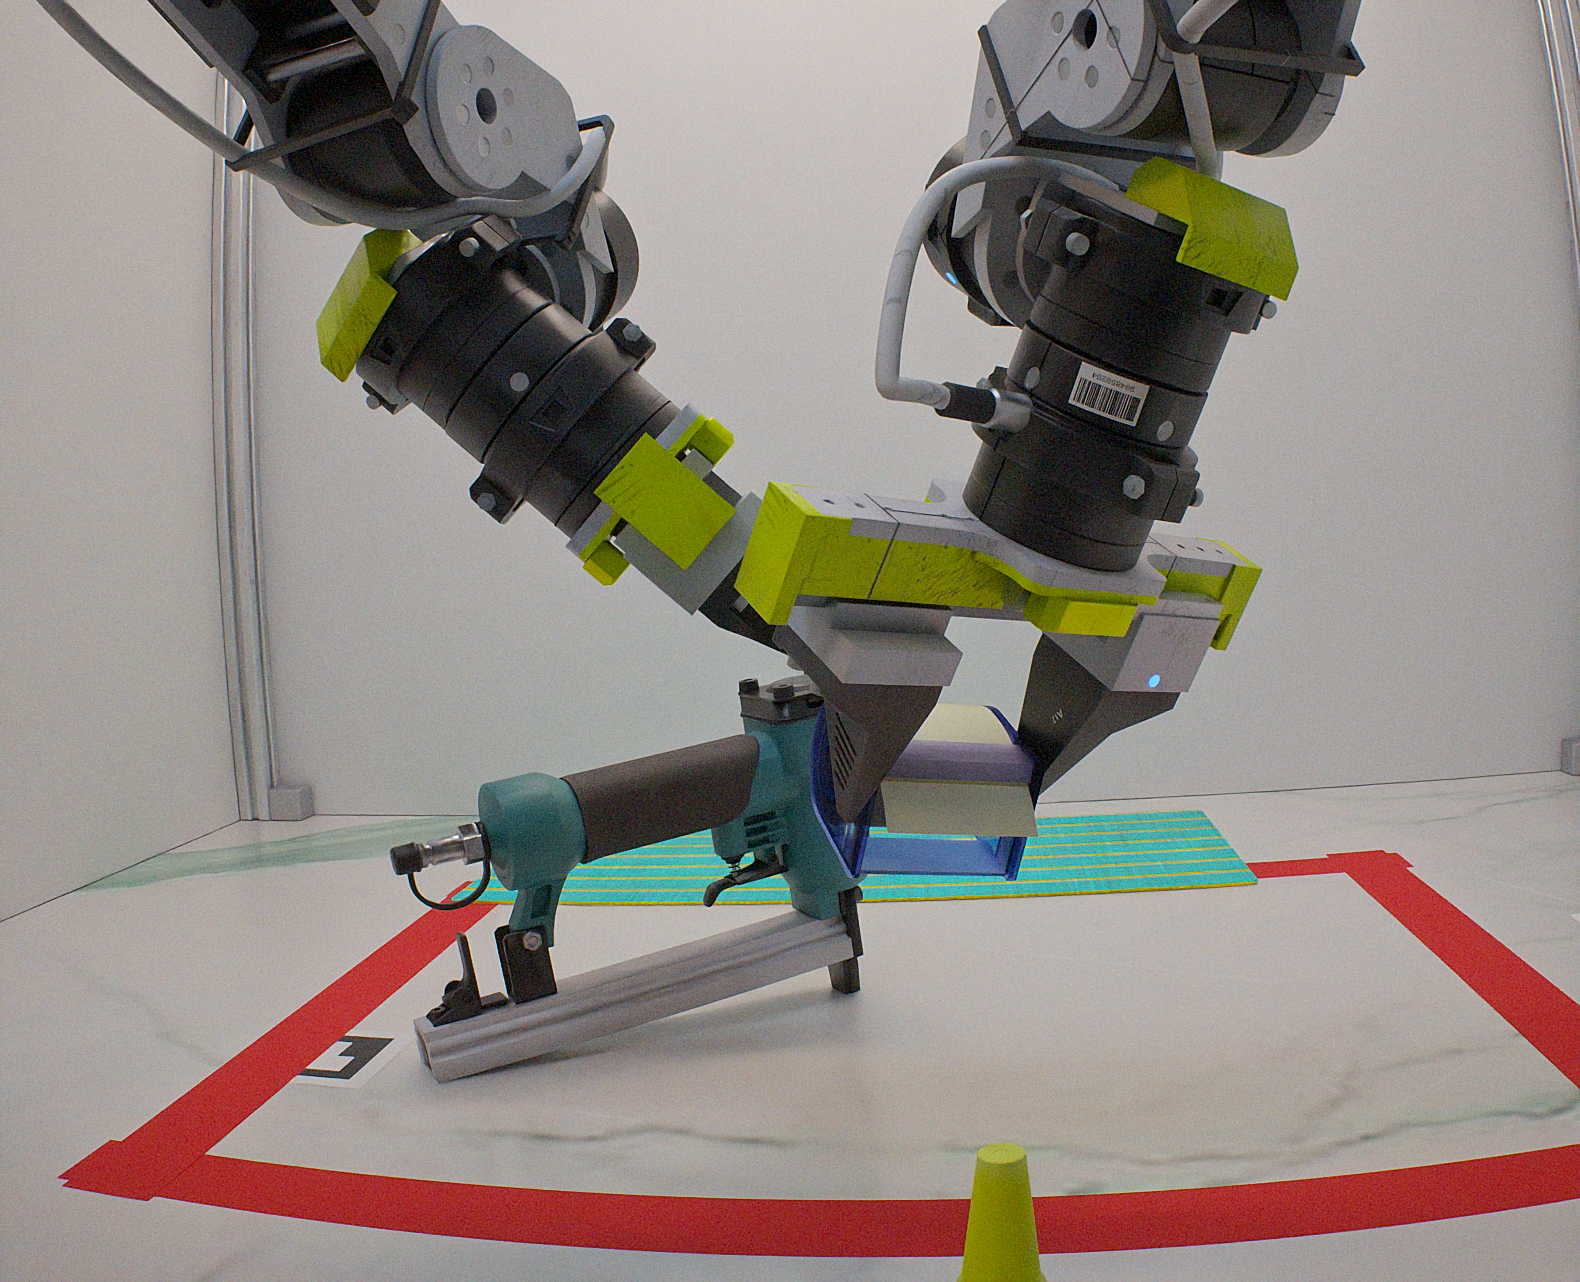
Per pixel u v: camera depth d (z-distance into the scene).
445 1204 0.441
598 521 0.437
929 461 1.080
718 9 1.075
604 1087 0.551
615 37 1.085
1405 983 0.600
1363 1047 0.531
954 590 0.400
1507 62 1.002
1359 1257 0.365
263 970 0.711
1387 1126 0.453
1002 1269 0.239
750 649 1.104
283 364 1.134
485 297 0.434
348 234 1.121
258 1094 0.535
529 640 1.124
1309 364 1.041
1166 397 0.375
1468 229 1.017
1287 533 1.051
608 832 0.588
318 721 1.150
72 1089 0.526
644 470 0.373
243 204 1.104
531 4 1.091
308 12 0.398
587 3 1.086
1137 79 0.328
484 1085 0.553
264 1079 0.552
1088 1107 0.505
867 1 1.061
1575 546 1.023
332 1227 0.420
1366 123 1.022
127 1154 0.465
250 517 1.123
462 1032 0.565
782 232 1.081
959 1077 0.546
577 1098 0.539
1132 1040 0.570
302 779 1.155
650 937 0.771
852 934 0.647
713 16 1.075
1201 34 0.304
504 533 1.121
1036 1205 0.427
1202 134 0.338
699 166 1.085
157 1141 0.480
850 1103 0.526
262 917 0.821
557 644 1.122
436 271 0.425
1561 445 1.020
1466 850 0.824
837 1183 0.455
